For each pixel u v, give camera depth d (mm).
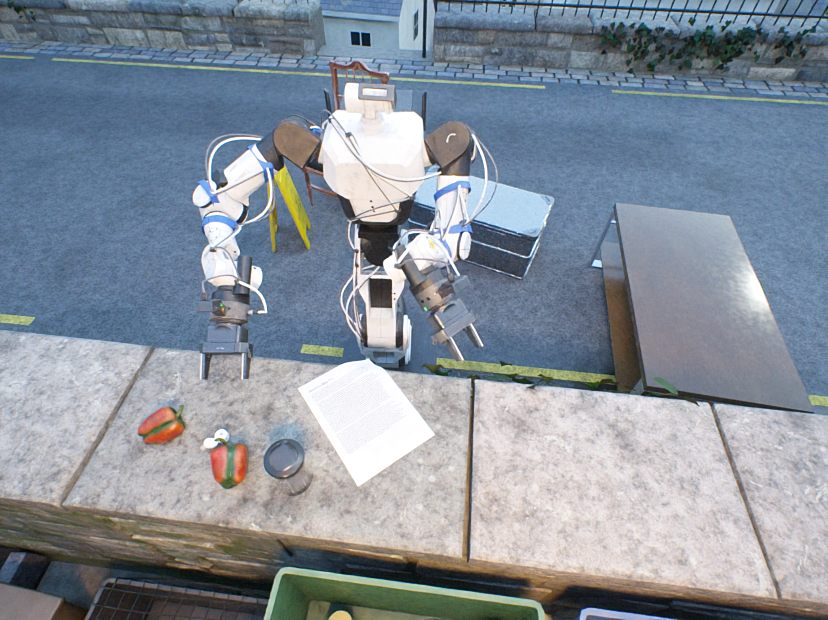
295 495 950
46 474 978
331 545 944
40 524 1268
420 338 2200
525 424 1063
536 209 2590
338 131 1132
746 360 1800
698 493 963
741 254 2212
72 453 1009
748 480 983
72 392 1110
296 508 936
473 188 2721
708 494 962
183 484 967
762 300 2013
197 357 1181
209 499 947
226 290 1053
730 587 852
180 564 1544
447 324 995
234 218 1242
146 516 937
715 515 934
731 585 853
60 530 1311
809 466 1002
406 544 895
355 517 925
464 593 916
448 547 890
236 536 1089
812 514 936
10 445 1020
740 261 2179
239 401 1096
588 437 1042
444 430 1054
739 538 906
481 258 2728
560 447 1025
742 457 1015
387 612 1173
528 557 880
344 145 1127
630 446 1028
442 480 976
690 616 1171
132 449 1017
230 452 945
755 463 1006
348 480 974
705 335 1881
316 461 1001
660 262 2170
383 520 922
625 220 2380
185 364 1167
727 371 1765
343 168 1148
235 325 1057
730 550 891
